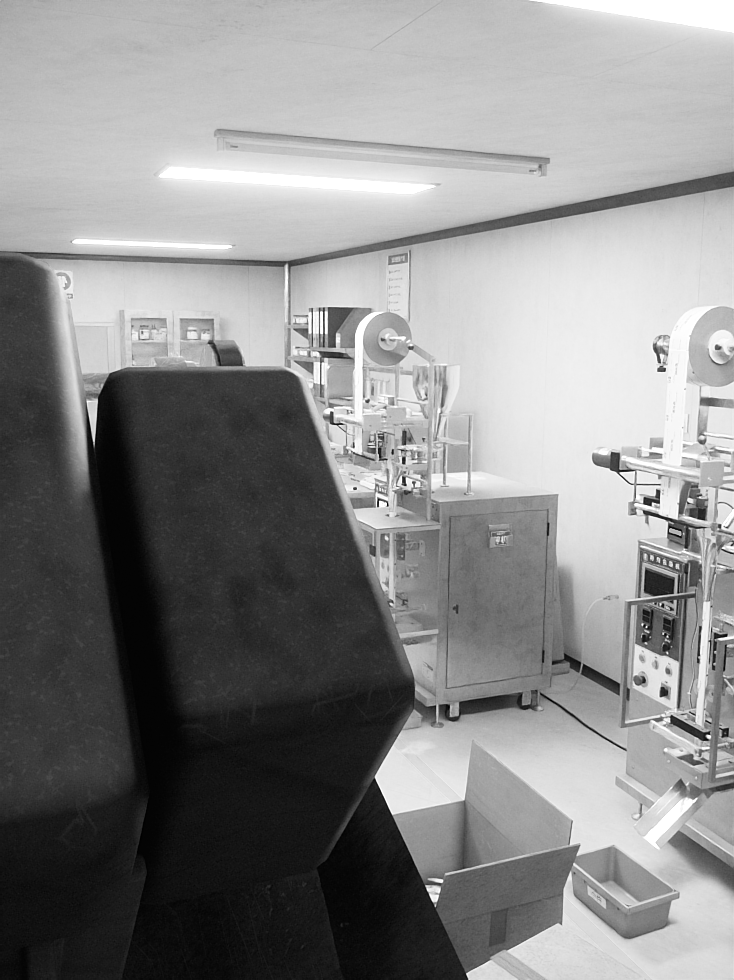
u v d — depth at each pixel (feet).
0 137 10.723
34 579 0.379
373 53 7.335
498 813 9.327
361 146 10.788
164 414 0.503
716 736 8.886
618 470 9.669
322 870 1.214
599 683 16.004
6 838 0.318
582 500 16.357
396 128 10.066
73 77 8.115
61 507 0.408
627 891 10.013
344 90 8.481
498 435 18.845
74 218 18.686
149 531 0.453
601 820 11.532
